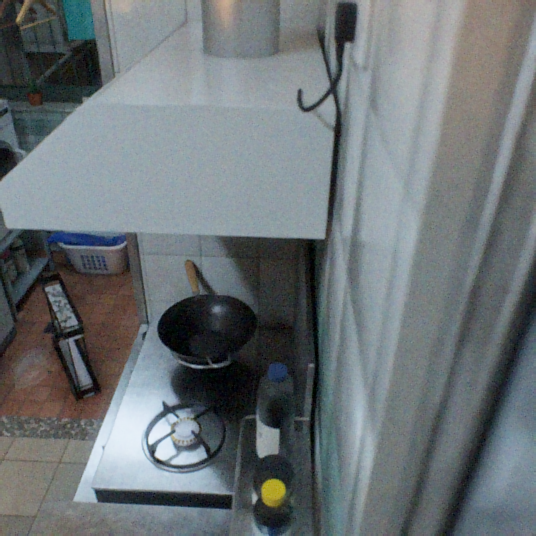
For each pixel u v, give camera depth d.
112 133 0.727
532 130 0.226
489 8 0.232
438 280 0.311
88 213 0.798
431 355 0.341
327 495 0.726
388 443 0.393
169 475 1.275
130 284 3.391
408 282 0.313
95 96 0.730
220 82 0.808
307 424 0.996
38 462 2.248
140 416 1.429
